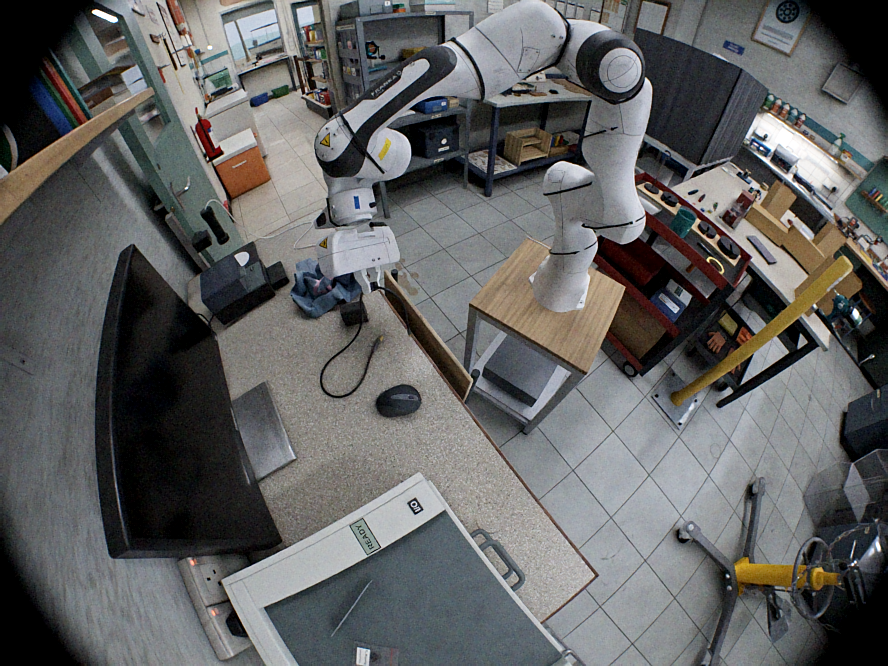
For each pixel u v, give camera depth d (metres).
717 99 1.002
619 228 0.534
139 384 0.281
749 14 1.082
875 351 1.249
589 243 0.662
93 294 0.353
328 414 0.644
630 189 0.491
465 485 0.570
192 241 0.719
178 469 0.284
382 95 0.325
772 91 1.404
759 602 0.742
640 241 1.272
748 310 1.759
